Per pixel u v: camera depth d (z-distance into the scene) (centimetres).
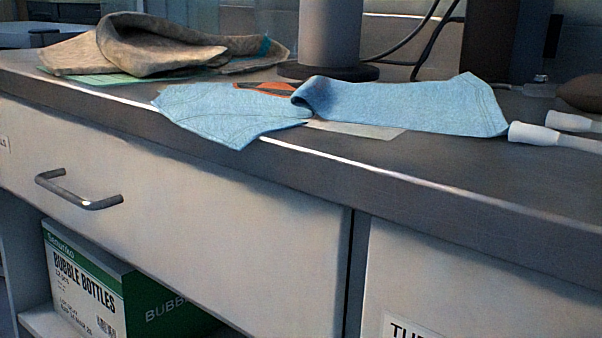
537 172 32.1
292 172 36.5
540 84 53.8
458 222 29.0
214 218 45.1
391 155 34.4
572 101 51.3
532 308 28.2
